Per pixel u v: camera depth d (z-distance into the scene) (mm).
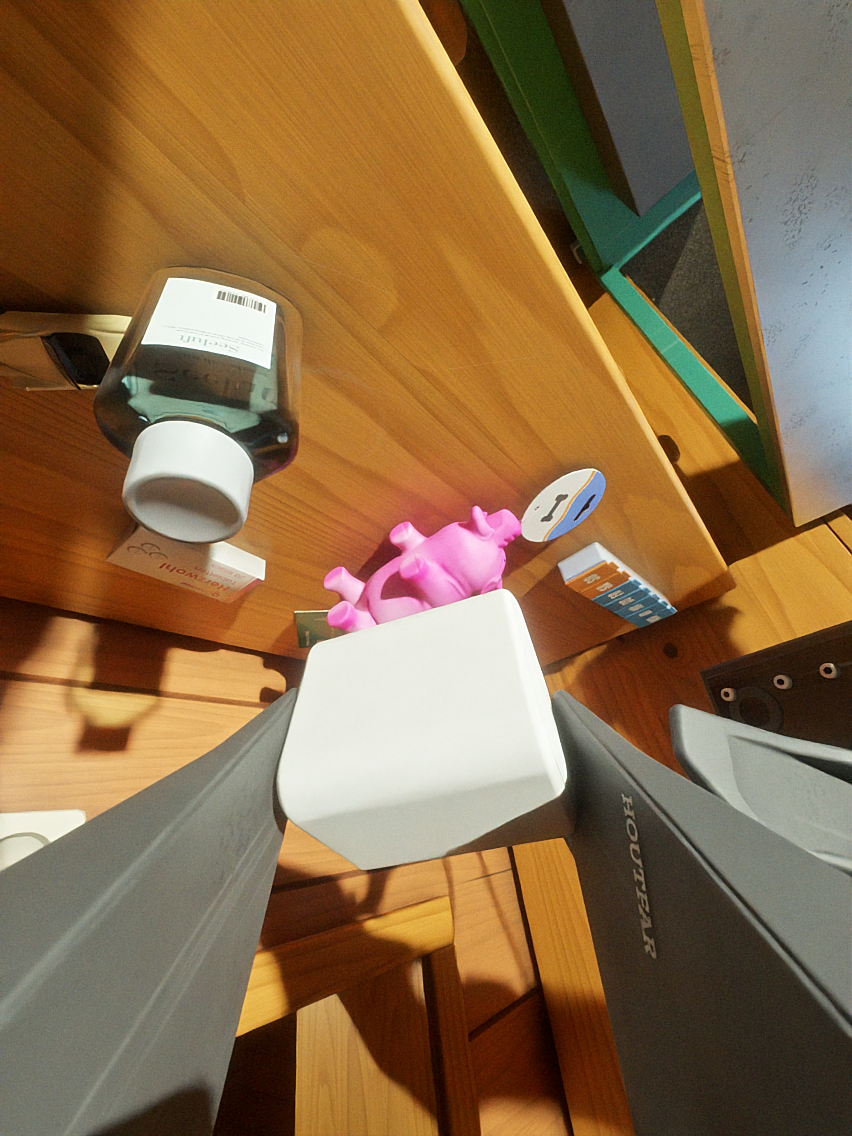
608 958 71
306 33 131
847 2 163
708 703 544
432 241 181
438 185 166
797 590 520
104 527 289
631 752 72
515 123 763
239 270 179
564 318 217
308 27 131
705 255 996
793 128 192
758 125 189
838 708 149
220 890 63
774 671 169
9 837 273
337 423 248
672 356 637
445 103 148
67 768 330
